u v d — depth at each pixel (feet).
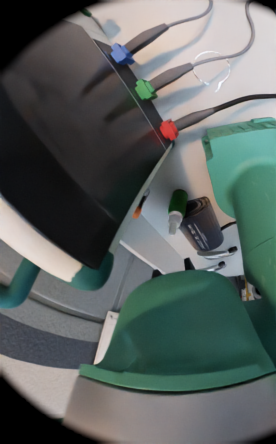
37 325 0.304
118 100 0.249
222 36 0.198
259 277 0.240
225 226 0.998
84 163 0.165
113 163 0.222
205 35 0.207
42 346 0.270
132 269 0.995
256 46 0.195
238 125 0.429
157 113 0.474
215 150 0.418
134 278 0.987
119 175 0.233
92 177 0.177
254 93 0.370
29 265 0.186
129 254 1.000
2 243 0.273
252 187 0.366
